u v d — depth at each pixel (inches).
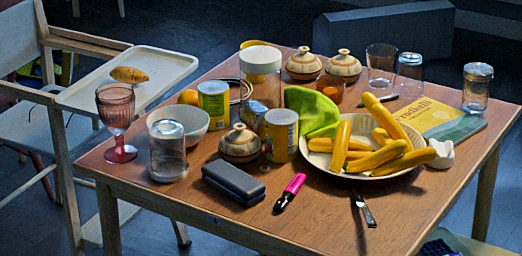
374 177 76.83
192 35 176.40
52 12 187.69
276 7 188.57
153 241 118.11
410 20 158.96
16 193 113.96
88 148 139.13
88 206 125.36
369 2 186.68
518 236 118.06
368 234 70.61
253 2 191.15
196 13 186.22
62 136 94.48
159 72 97.23
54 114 93.14
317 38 163.54
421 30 160.56
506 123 85.83
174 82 94.67
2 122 102.45
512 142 139.14
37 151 97.32
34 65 161.29
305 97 83.69
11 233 120.07
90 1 192.85
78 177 131.93
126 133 84.99
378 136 81.22
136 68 94.11
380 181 75.77
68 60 154.72
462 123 84.89
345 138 78.91
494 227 119.87
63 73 155.87
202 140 83.67
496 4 172.11
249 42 93.71
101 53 102.73
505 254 86.13
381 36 159.00
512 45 170.41
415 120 85.51
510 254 86.12
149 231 120.06
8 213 124.12
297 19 182.77
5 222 122.28
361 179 75.03
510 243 116.77
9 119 103.04
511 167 132.82
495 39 172.93
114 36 176.46
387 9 159.40
